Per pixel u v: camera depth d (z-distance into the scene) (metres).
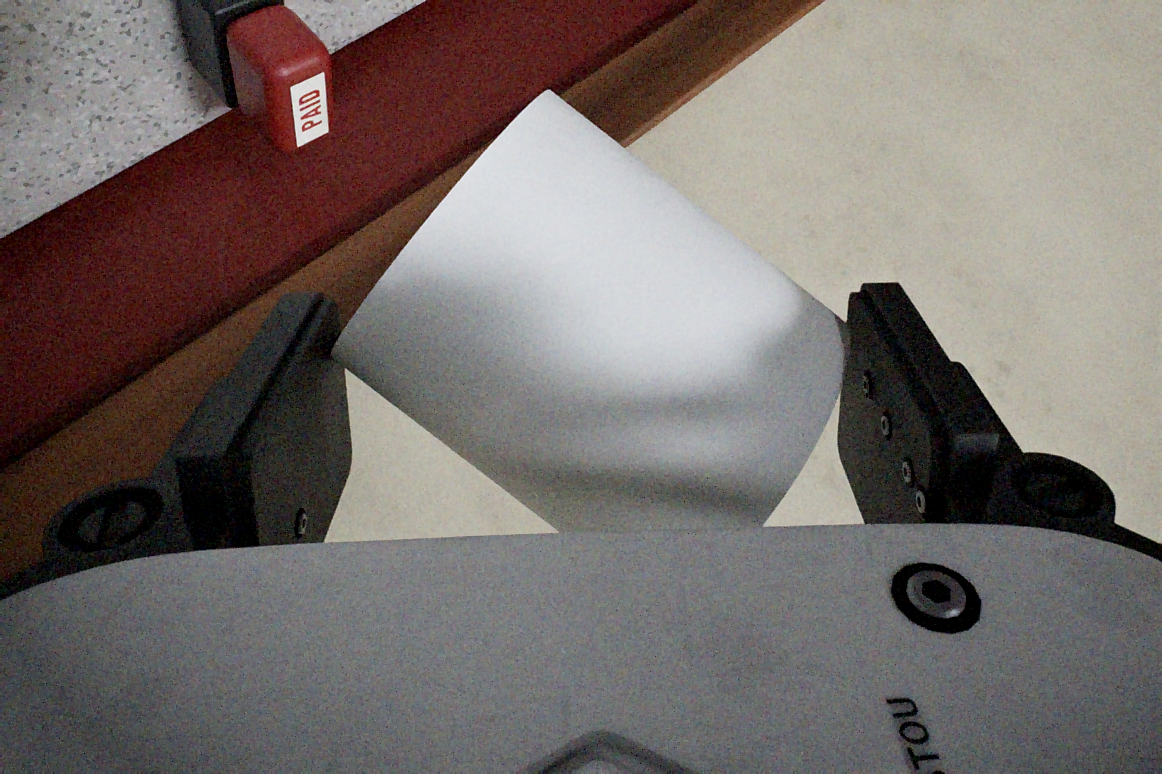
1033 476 0.104
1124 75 0.545
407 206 0.436
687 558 0.072
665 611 0.067
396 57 0.495
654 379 0.119
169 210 0.430
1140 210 0.490
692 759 0.056
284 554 0.072
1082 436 0.415
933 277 0.453
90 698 0.060
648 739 0.057
